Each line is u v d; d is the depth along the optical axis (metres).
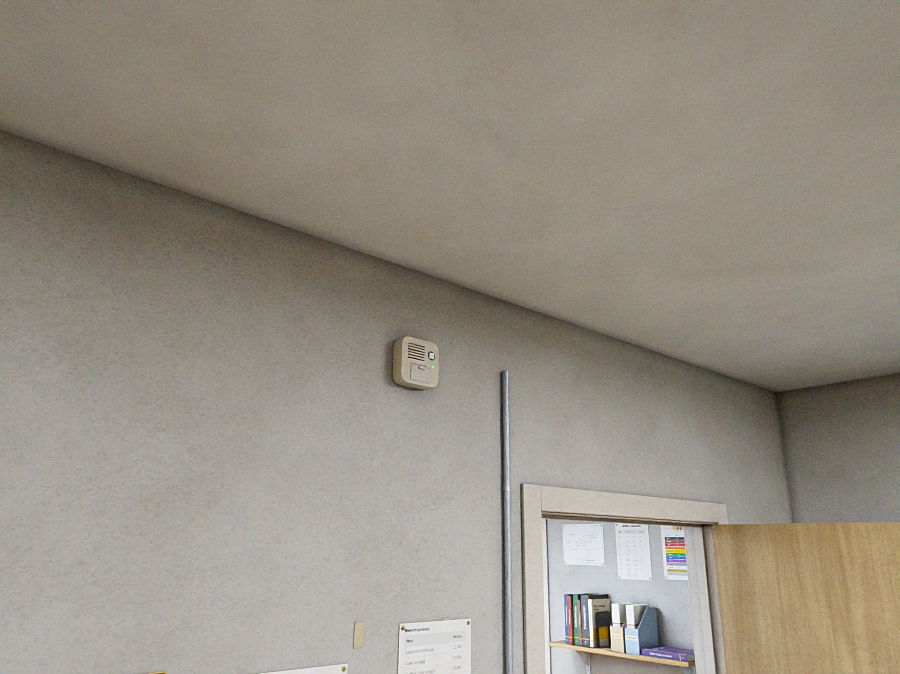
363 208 1.446
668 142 1.196
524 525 1.809
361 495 1.510
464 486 1.715
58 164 1.240
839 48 0.968
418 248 1.636
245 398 1.379
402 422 1.630
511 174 1.306
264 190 1.379
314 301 1.540
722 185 1.334
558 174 1.304
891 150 1.210
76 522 1.134
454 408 1.751
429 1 0.895
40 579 1.083
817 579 2.145
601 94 1.073
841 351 2.421
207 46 0.982
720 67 1.009
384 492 1.552
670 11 0.906
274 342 1.450
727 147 1.209
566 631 3.441
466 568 1.661
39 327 1.161
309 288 1.539
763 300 1.941
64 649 1.084
